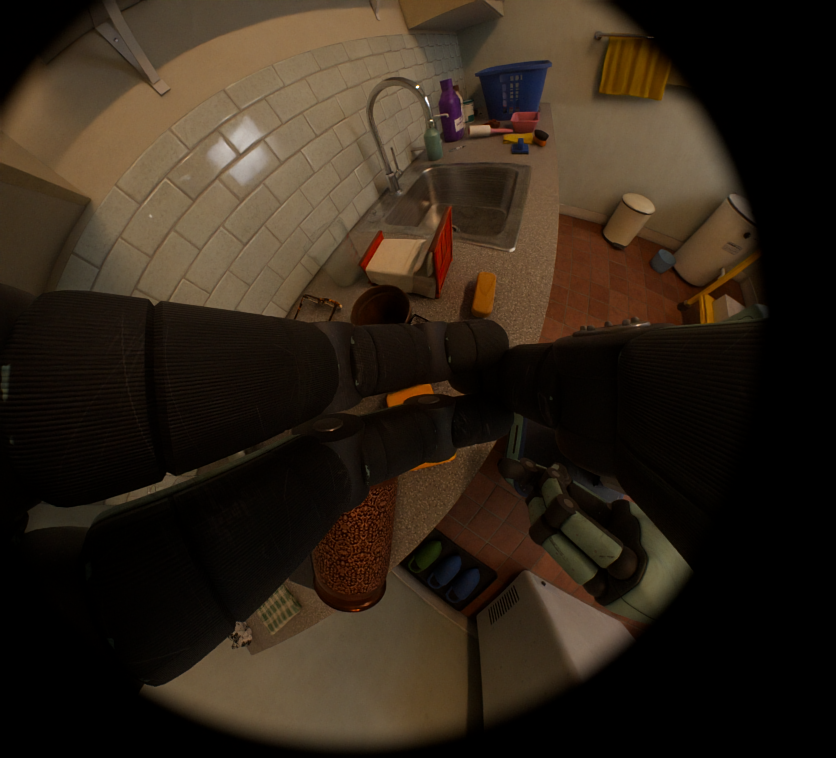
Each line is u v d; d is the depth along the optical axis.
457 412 0.055
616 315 0.583
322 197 0.471
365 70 0.314
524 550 0.425
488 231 0.524
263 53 0.170
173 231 0.260
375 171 0.555
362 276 0.477
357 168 0.501
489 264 0.318
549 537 0.069
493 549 0.502
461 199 0.612
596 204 0.687
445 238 0.278
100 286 0.186
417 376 0.053
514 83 0.336
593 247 0.762
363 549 0.140
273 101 0.250
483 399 0.056
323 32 0.189
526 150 0.366
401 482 0.241
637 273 0.524
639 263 0.519
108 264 0.187
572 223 0.901
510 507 0.573
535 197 0.310
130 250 0.211
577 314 0.740
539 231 0.280
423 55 0.375
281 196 0.390
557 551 0.056
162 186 0.207
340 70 0.280
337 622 0.286
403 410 0.057
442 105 0.480
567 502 0.073
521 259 0.285
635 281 0.528
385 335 0.051
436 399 0.062
